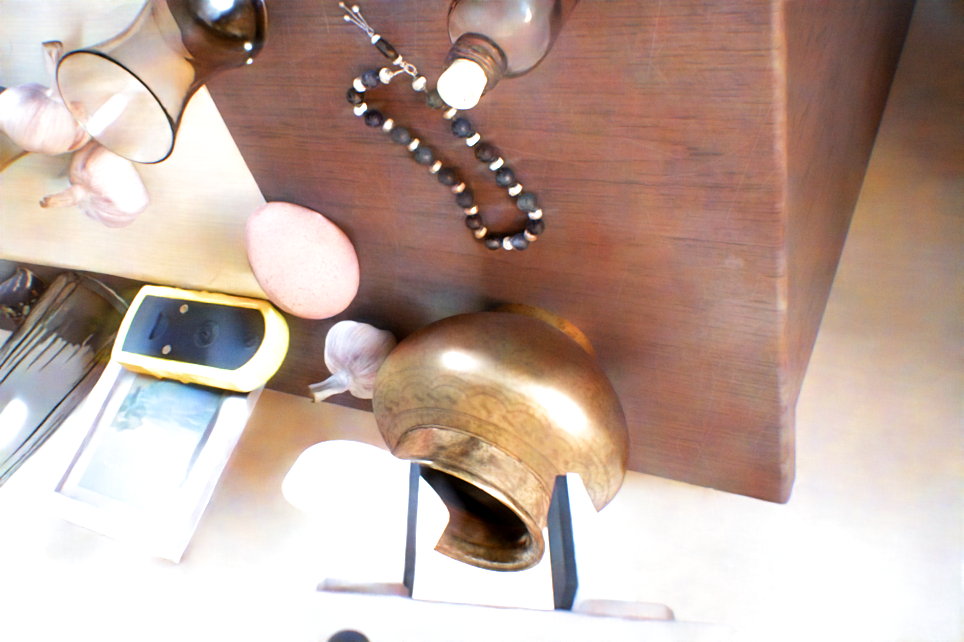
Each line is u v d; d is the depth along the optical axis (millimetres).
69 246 771
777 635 583
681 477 637
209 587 729
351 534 723
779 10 373
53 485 719
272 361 678
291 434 806
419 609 132
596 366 535
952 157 792
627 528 659
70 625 744
